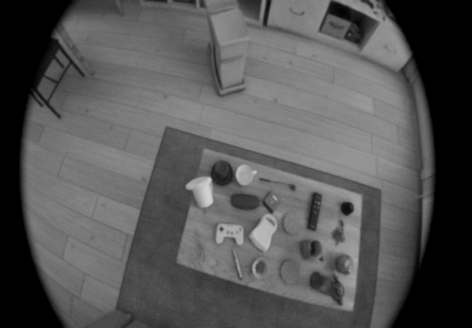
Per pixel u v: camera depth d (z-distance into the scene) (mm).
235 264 950
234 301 1287
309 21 1695
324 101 1690
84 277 1311
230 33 1245
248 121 1631
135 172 1514
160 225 1410
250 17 1888
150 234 1393
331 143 1588
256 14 1901
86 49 1849
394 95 1733
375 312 1253
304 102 1683
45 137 1593
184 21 1920
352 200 1031
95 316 1241
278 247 971
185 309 1271
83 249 1359
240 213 1012
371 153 1571
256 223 1000
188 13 1951
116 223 1414
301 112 1658
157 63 1780
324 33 1792
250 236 967
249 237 972
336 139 1598
